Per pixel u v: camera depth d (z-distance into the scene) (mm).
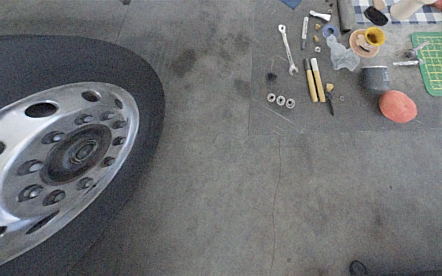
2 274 473
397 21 539
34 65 535
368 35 496
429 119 436
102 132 725
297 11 543
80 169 651
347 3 559
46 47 568
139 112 938
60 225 605
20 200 485
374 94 455
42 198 533
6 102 487
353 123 428
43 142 534
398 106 378
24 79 514
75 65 640
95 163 679
